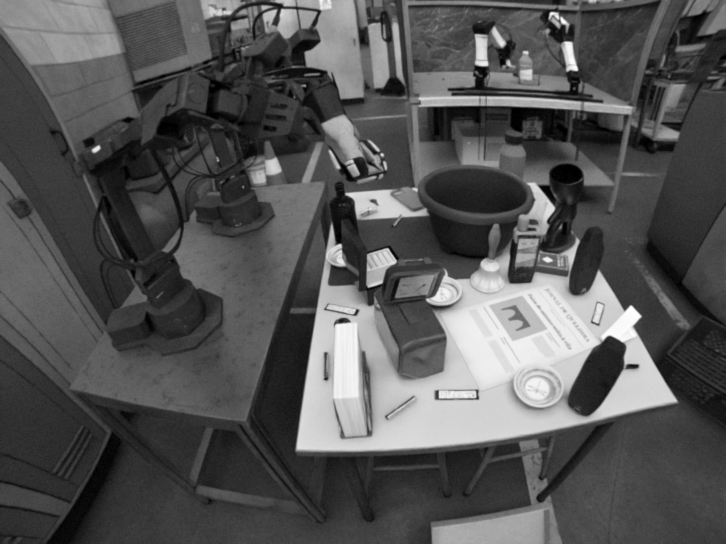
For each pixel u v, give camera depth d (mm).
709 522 893
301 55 650
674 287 1700
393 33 5341
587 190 2681
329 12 4512
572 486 1028
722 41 2600
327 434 595
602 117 3190
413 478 1175
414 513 1066
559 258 867
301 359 1672
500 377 644
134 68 2108
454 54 2650
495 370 658
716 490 947
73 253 1181
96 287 1309
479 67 1952
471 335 734
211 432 1236
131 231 656
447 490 1072
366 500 915
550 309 760
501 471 1141
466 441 555
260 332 771
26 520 897
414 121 2118
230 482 1198
